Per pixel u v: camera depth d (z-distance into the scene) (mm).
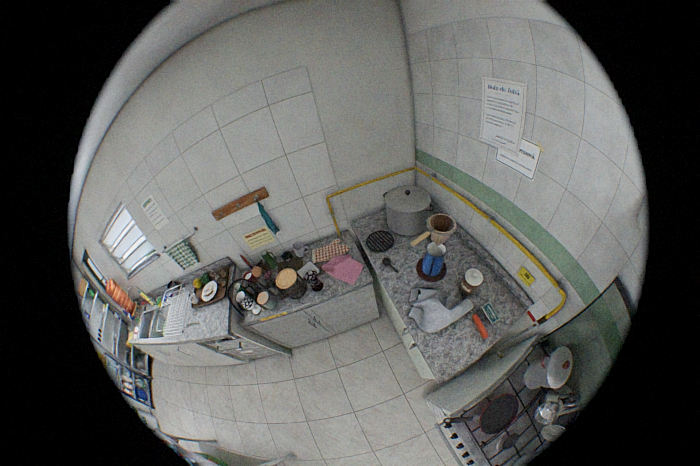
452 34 403
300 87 705
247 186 913
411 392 989
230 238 1055
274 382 1144
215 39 326
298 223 1207
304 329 1189
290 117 787
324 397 1043
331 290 1020
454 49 460
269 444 580
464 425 304
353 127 952
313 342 1463
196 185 756
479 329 598
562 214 352
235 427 639
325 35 555
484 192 744
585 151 182
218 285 1025
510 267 688
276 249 1266
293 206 1115
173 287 890
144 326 696
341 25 532
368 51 677
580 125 161
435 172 1078
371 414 891
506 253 701
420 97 867
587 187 215
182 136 560
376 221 1289
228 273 1093
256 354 1149
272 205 1052
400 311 781
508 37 205
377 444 649
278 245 1252
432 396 781
